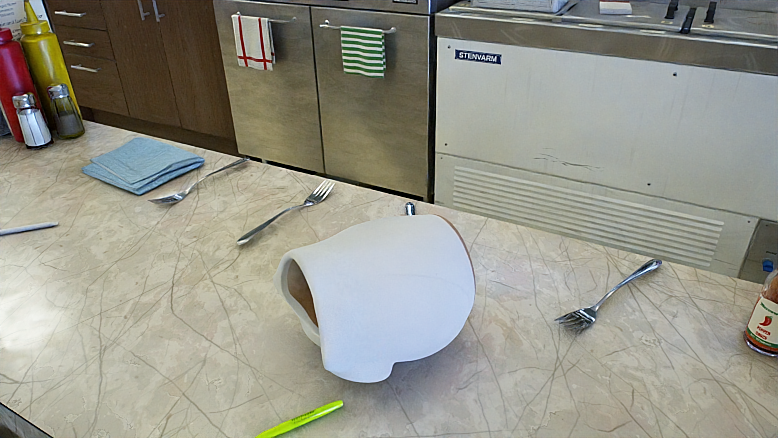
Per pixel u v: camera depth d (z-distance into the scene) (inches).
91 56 109.41
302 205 31.09
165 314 23.76
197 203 31.96
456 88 71.30
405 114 76.91
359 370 18.53
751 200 60.51
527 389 19.89
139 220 30.48
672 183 63.81
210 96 98.51
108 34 104.04
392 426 18.67
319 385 20.26
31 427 19.23
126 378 20.69
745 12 62.79
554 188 71.19
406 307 17.81
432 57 72.24
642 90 60.72
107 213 31.21
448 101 72.70
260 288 25.17
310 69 81.05
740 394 19.40
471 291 19.48
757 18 60.10
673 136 61.38
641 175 65.11
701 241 65.37
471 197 77.93
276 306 24.08
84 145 39.54
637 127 62.81
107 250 28.03
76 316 23.74
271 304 24.20
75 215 31.10
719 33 55.73
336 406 19.15
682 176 62.91
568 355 21.25
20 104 37.40
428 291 18.04
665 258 68.51
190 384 20.40
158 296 24.81
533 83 66.21
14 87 38.20
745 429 18.16
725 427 18.25
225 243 28.36
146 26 98.05
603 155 66.19
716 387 19.71
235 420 19.00
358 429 18.60
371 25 73.01
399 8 70.10
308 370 20.90
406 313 17.79
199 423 18.91
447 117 73.87
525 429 18.44
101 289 25.32
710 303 23.59
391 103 77.16
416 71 73.02
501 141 71.75
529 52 64.72
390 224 20.36
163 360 21.46
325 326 17.23
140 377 20.73
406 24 70.59
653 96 60.46
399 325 17.80
